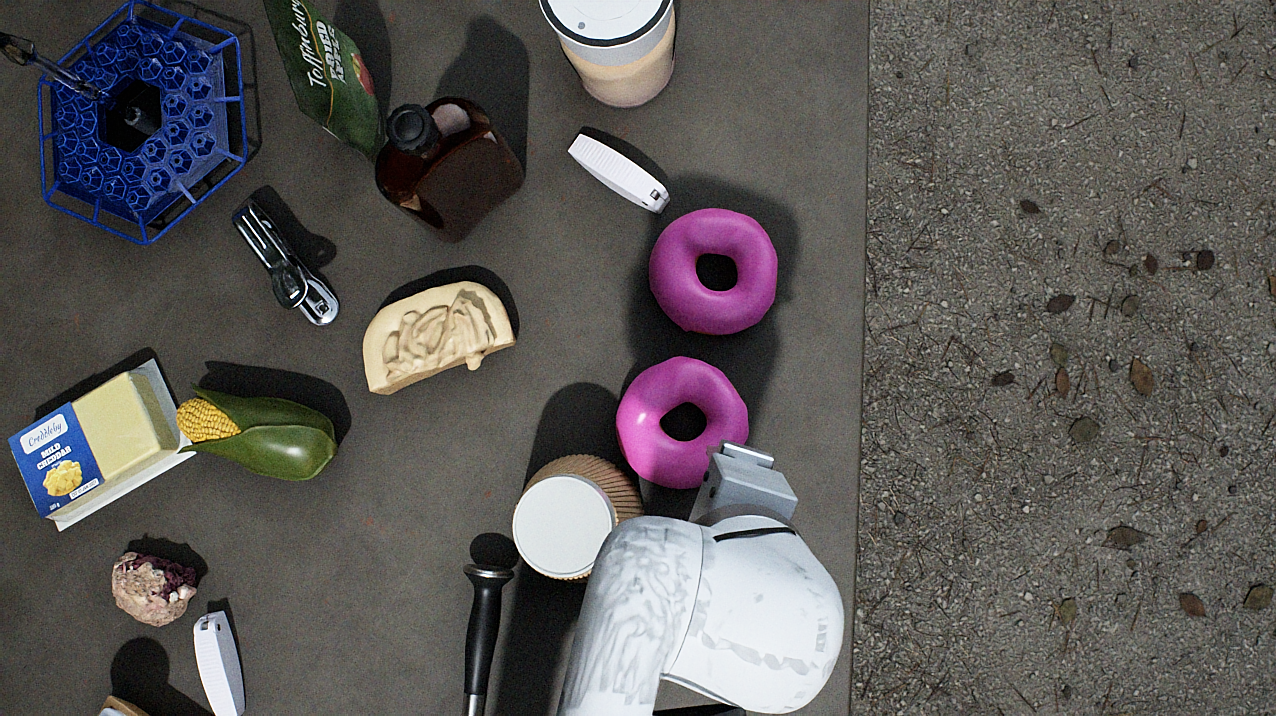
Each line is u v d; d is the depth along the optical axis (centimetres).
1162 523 181.7
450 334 89.1
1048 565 182.6
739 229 89.9
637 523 54.1
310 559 94.2
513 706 92.3
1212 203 184.1
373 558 93.8
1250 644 179.5
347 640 93.5
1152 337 183.8
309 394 95.0
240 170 96.7
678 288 89.9
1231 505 181.1
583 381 93.6
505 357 94.2
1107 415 183.5
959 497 184.2
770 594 51.6
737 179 93.9
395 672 93.1
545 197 94.8
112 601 95.1
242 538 94.7
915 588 183.6
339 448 94.6
